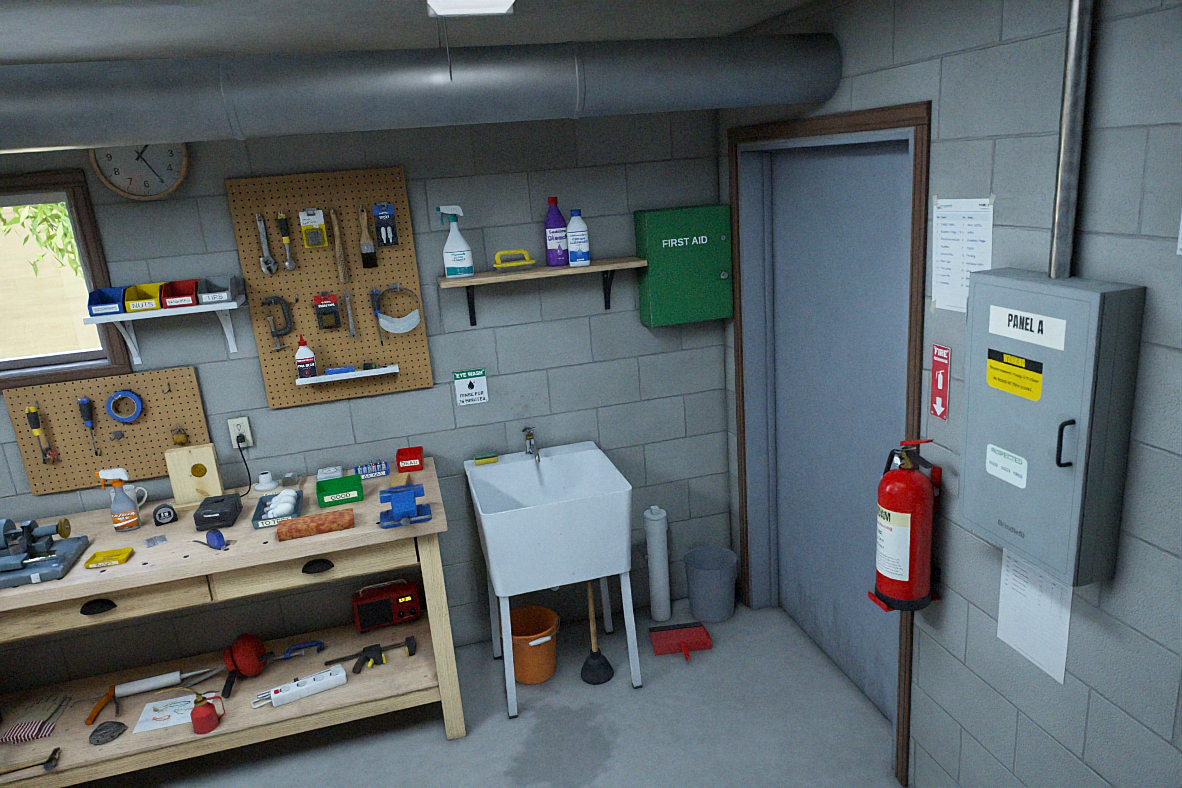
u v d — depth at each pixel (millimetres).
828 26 2447
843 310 2827
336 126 2132
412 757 2932
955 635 2271
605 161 3236
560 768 2823
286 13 2098
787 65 2361
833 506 3093
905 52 2122
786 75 2372
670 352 3515
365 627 3281
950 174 2023
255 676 3064
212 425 3086
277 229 2956
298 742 3056
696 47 2302
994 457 1858
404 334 3170
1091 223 1643
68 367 2907
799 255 3071
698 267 3291
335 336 3103
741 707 3062
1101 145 1595
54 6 1834
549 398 3419
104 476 2773
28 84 1897
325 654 3172
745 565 3677
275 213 2941
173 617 3226
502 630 3005
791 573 3539
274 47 2597
